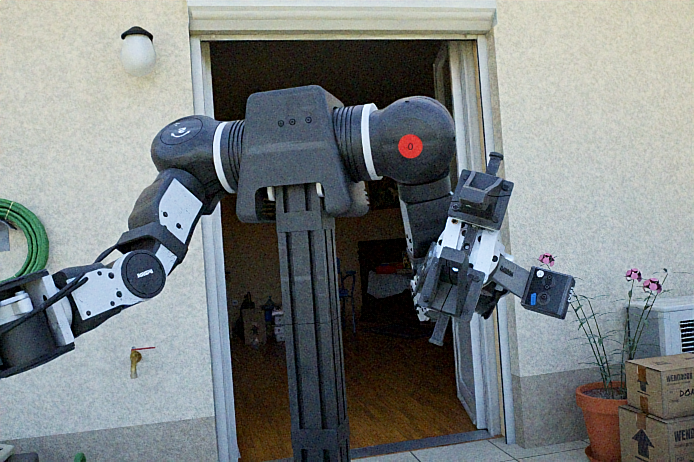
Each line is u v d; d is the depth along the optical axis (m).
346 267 8.418
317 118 0.779
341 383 0.846
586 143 3.065
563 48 3.054
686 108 3.193
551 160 3.023
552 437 2.985
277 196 0.824
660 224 3.140
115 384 2.582
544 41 3.033
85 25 2.596
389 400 4.013
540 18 3.033
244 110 6.904
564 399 3.003
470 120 3.190
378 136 0.768
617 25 3.121
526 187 2.991
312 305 0.813
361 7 2.799
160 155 0.831
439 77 3.856
